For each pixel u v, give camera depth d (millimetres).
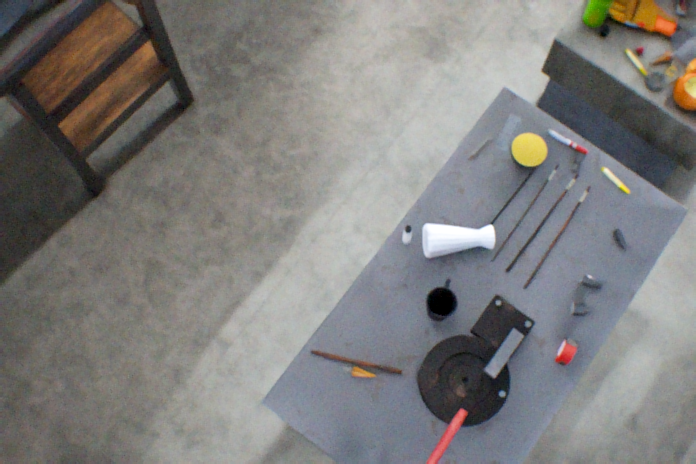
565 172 2541
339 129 3464
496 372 2309
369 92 3513
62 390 3159
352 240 3321
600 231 2483
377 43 3582
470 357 2353
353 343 2396
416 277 2451
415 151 3430
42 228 3357
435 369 2340
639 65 2745
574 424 3091
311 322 3226
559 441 3073
